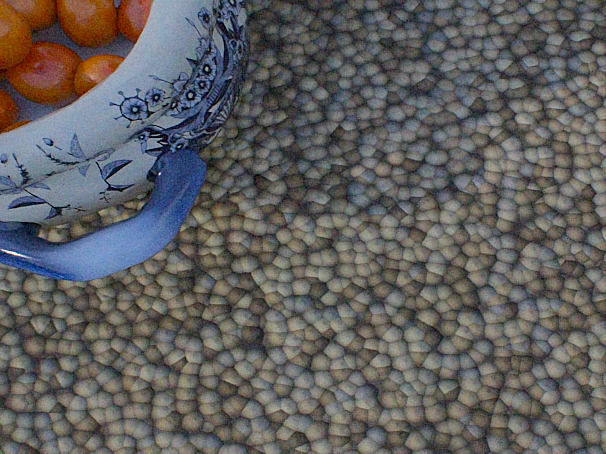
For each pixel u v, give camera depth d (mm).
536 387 497
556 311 509
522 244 521
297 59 560
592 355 501
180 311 513
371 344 505
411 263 519
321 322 510
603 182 532
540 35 562
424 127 545
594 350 502
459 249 521
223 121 446
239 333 509
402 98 551
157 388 500
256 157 541
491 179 534
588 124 543
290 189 534
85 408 497
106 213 532
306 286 516
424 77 555
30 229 414
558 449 486
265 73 557
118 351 507
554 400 494
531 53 558
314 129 545
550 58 557
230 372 502
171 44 356
